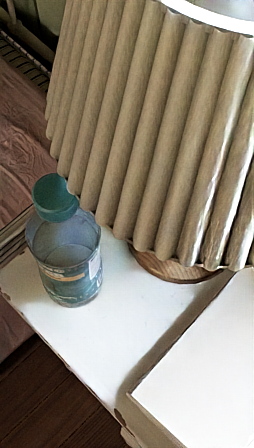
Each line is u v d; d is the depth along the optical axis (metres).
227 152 0.291
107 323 0.587
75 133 0.358
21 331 0.968
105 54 0.287
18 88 0.826
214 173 0.299
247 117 0.267
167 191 0.330
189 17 0.237
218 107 0.269
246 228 0.334
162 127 0.290
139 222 0.357
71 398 1.154
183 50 0.250
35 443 1.120
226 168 0.301
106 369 0.568
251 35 0.233
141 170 0.321
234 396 0.509
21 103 0.813
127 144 0.316
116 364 0.570
